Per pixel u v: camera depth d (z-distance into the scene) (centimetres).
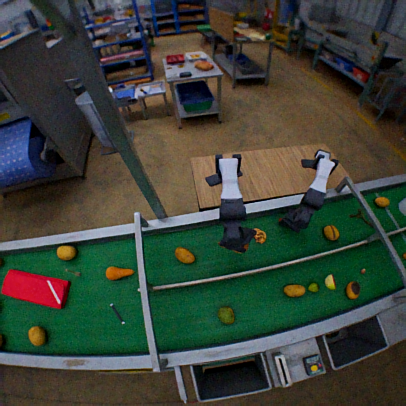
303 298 81.1
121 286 88.9
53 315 80.5
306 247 94.4
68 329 77.0
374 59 228.6
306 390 108.9
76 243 100.3
